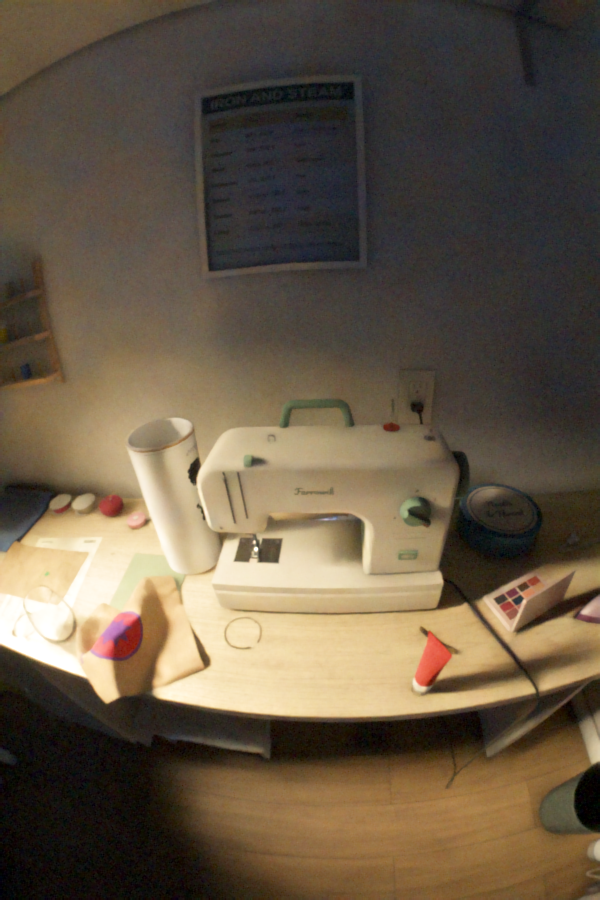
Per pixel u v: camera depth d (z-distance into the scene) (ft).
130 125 1.352
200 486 1.511
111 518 2.549
